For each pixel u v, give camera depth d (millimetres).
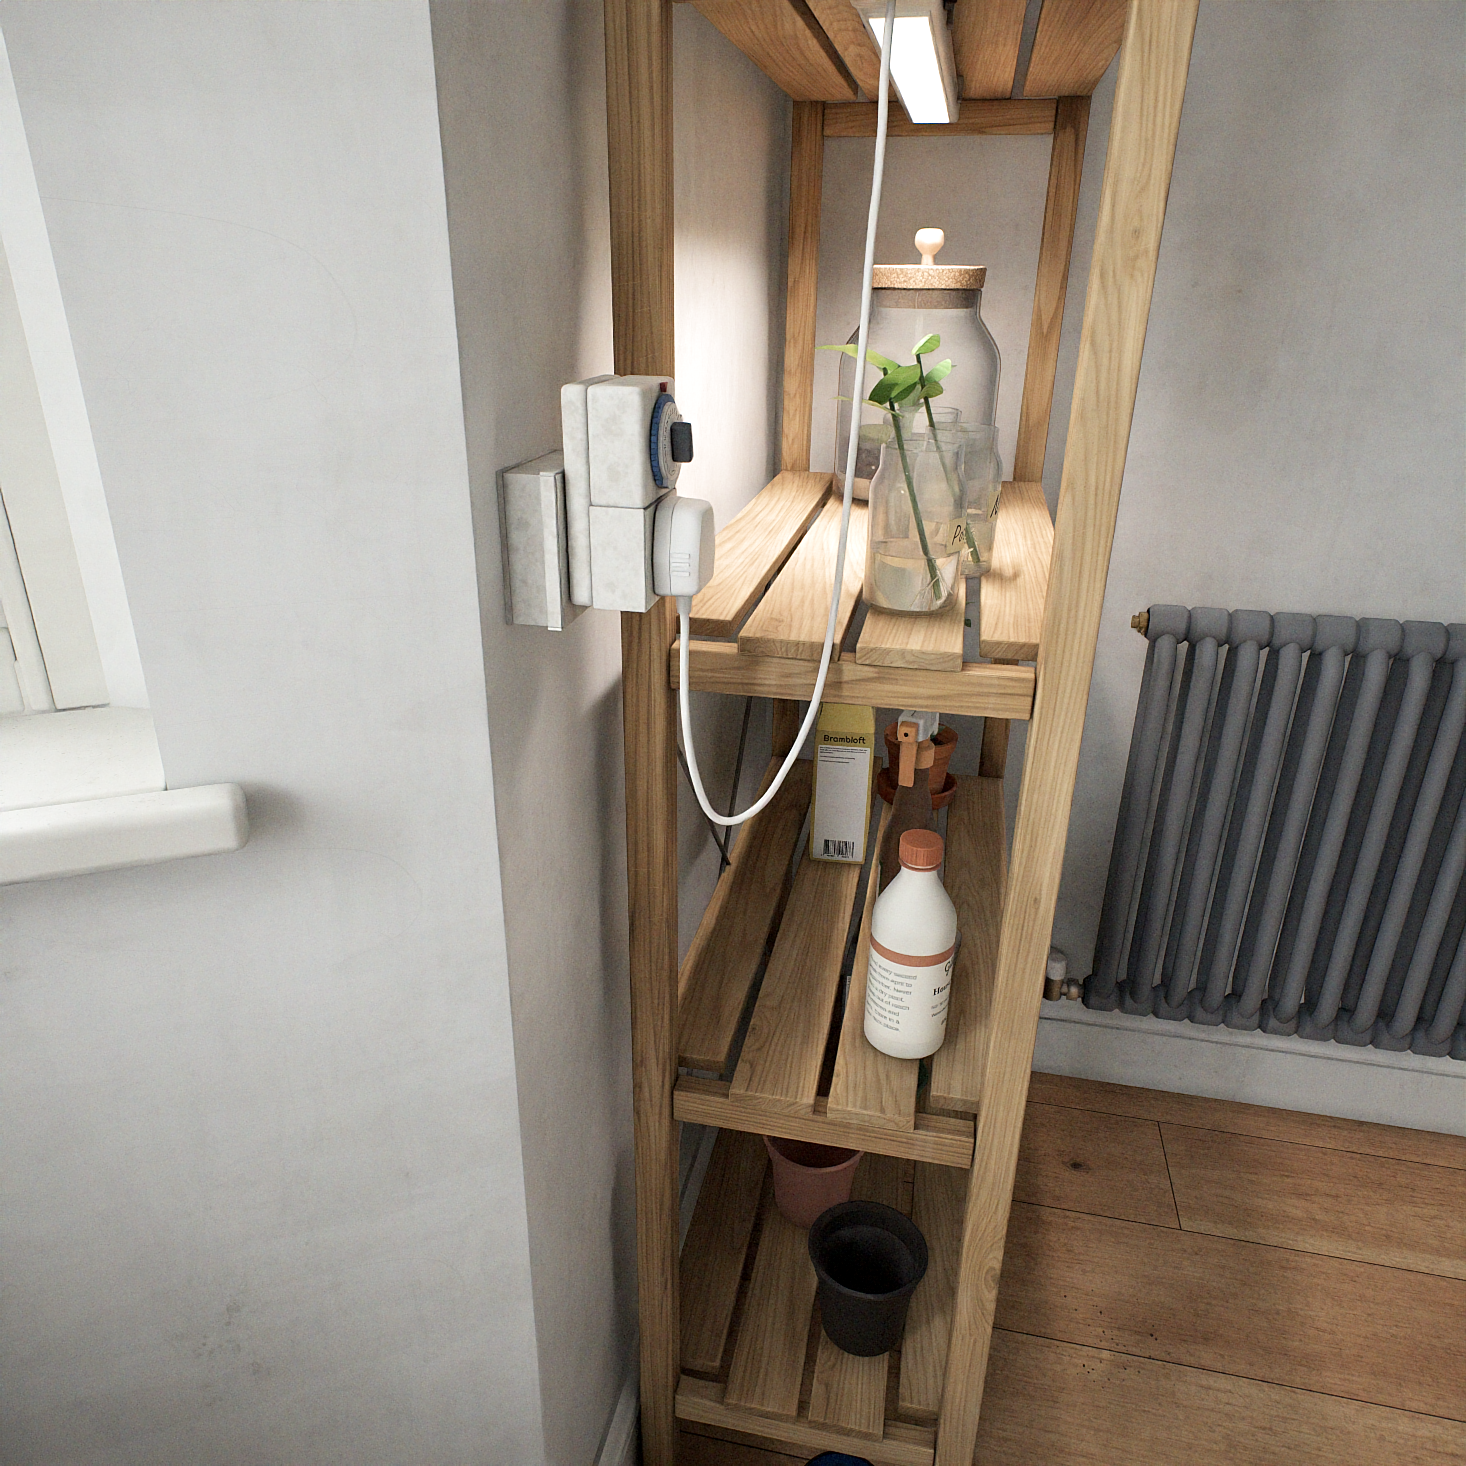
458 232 510
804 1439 1018
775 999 980
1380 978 1399
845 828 1189
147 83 442
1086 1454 1136
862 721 1141
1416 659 1256
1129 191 579
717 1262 1153
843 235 1298
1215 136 1185
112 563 606
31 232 542
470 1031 666
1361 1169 1503
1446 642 1246
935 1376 1038
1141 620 1317
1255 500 1315
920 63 783
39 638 618
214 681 536
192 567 514
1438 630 1248
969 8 755
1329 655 1272
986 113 1145
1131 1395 1196
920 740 1009
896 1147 864
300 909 597
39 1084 582
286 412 503
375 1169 679
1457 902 1397
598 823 813
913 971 869
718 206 996
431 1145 688
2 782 547
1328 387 1254
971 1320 911
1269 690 1342
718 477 1103
